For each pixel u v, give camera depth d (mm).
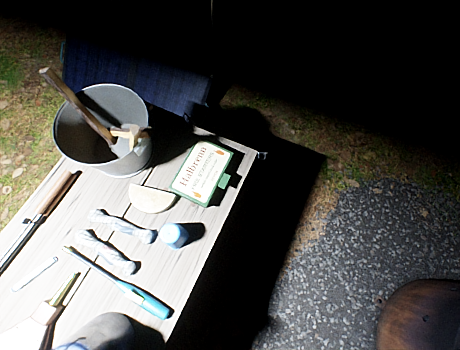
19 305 612
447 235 1527
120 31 1932
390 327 1248
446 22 2167
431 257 1474
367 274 1422
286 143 1680
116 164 604
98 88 643
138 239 679
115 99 685
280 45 1977
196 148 719
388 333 1245
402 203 1577
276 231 1474
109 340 504
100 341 483
